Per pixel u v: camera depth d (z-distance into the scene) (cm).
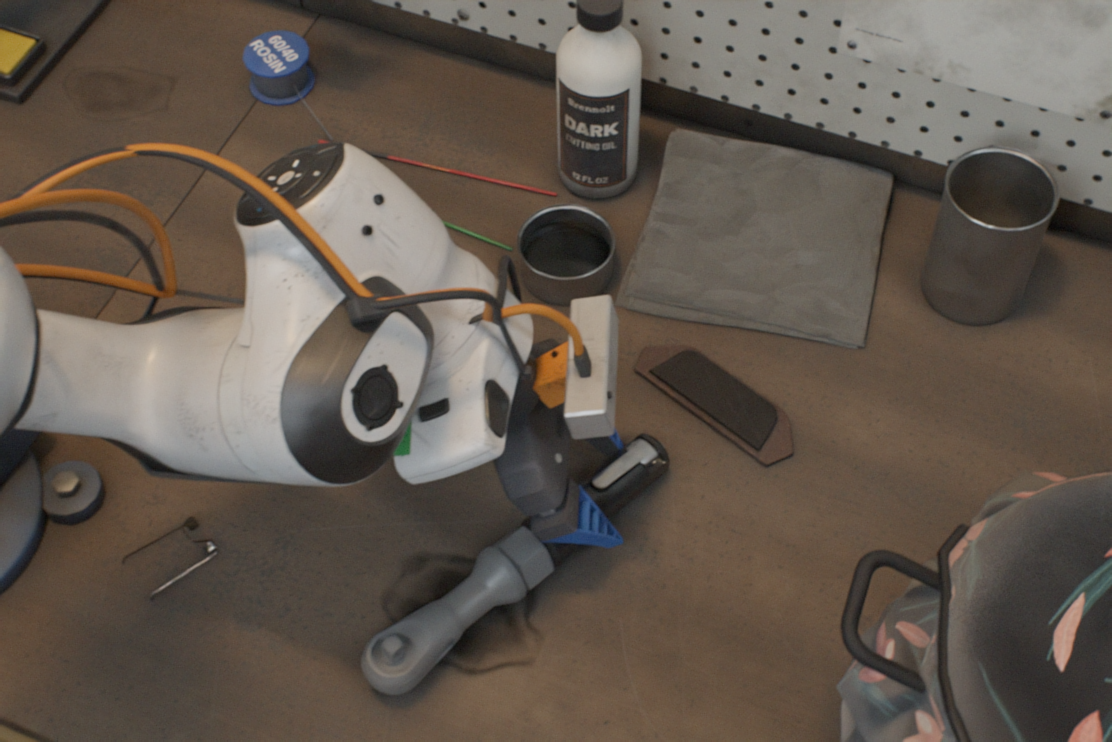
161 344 86.5
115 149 76.3
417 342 84.0
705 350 114.8
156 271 86.2
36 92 130.7
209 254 120.4
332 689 99.6
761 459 108.7
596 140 117.4
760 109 120.9
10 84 129.1
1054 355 114.3
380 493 108.0
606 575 104.2
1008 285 112.2
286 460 81.0
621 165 120.4
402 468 89.8
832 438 110.3
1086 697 70.4
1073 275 118.5
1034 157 113.8
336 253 82.1
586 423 92.1
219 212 122.9
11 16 134.4
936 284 114.8
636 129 119.2
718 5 114.6
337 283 79.9
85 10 134.7
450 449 88.2
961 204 115.7
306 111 129.2
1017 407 111.7
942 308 115.8
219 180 124.9
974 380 113.0
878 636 88.1
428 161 125.9
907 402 112.0
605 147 118.0
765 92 119.3
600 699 99.1
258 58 128.0
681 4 115.9
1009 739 72.6
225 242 121.1
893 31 110.0
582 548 105.4
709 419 110.7
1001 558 75.9
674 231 120.7
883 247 120.3
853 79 114.9
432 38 133.3
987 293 112.6
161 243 82.3
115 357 84.5
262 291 81.9
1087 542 74.3
